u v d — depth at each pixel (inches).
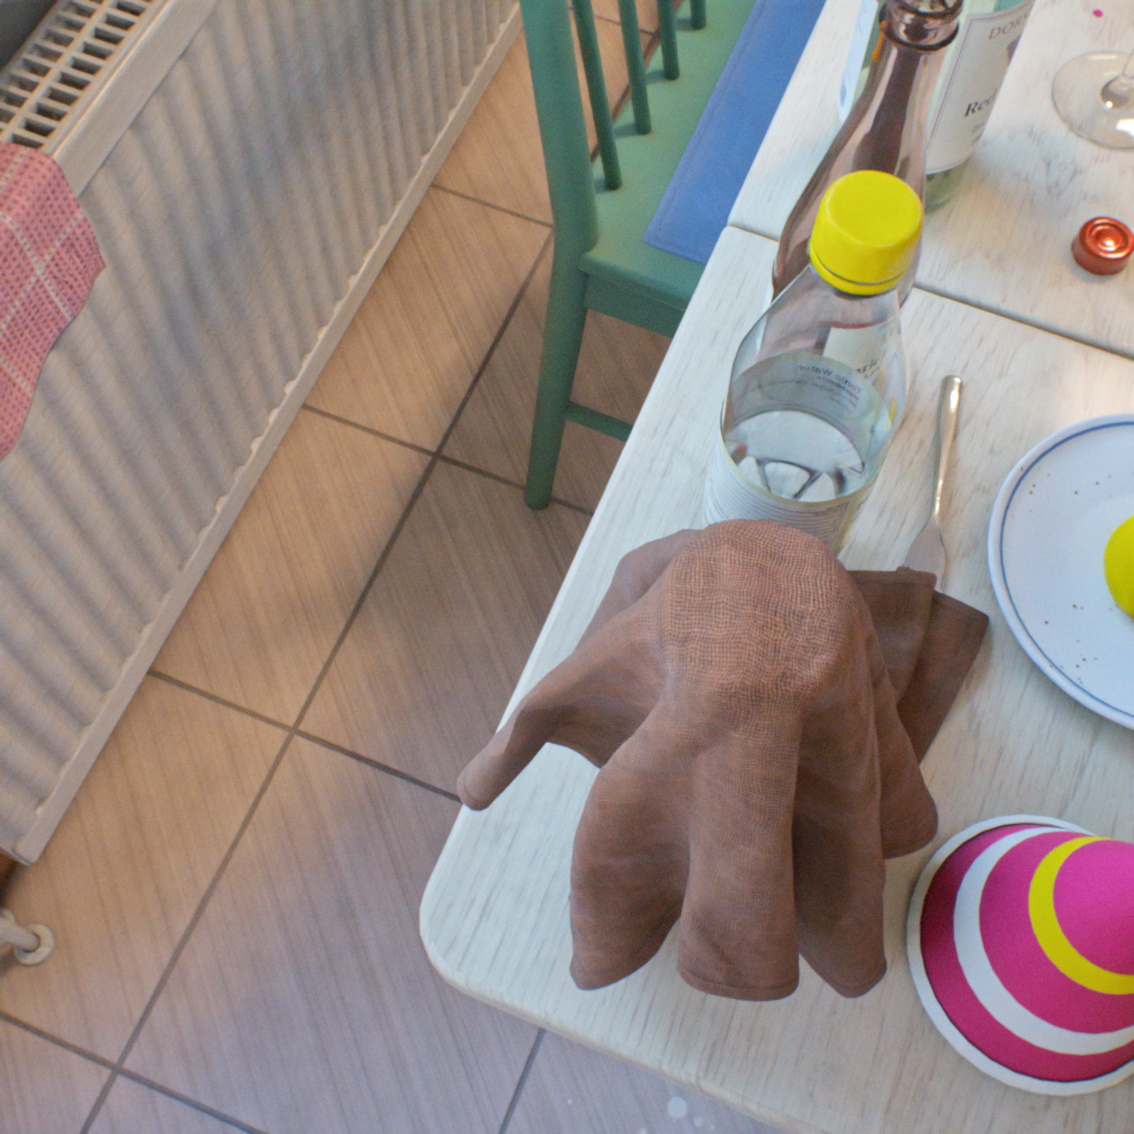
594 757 21.63
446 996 49.29
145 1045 48.34
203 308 42.73
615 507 25.12
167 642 54.93
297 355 50.46
